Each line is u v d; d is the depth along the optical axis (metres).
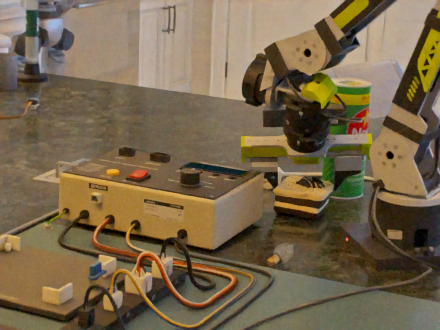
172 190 1.392
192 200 1.374
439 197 1.384
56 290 1.164
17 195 1.589
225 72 6.361
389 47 5.866
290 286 1.279
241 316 1.186
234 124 2.094
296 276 1.311
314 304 1.228
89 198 1.442
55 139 1.920
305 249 1.416
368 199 1.647
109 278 1.249
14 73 2.304
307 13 6.069
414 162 1.366
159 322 1.161
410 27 5.808
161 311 1.190
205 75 6.436
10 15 4.709
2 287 1.208
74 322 1.117
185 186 1.402
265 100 1.461
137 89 2.380
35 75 2.415
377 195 1.399
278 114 1.566
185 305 1.190
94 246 1.376
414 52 1.334
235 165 1.803
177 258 1.341
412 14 5.797
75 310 1.160
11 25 4.727
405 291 1.287
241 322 1.171
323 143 1.499
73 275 1.253
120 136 1.962
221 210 1.380
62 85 2.388
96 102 2.233
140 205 1.409
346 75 3.128
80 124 2.038
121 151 1.545
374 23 5.896
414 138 1.361
